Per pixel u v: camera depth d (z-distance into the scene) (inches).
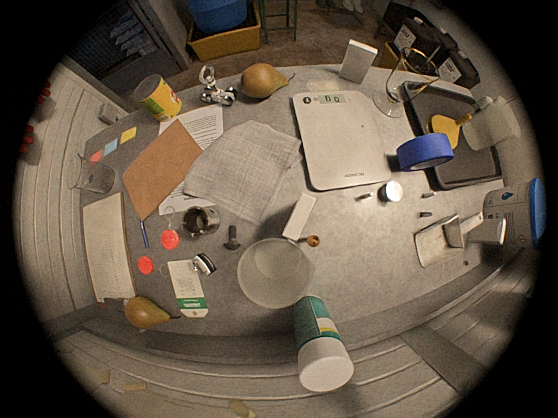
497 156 11.93
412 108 12.74
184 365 9.12
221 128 14.10
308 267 13.07
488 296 7.61
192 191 13.04
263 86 12.04
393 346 8.46
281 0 55.07
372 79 14.12
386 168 12.71
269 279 13.09
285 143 13.12
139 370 7.37
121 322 13.08
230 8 32.35
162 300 13.18
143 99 10.42
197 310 13.00
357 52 10.53
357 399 5.27
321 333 7.47
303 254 13.15
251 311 12.93
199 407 5.36
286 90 14.21
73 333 8.47
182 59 46.51
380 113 13.80
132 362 8.02
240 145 13.02
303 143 13.05
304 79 14.27
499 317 4.96
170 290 13.23
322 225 13.26
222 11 32.38
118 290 13.21
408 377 5.40
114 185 14.18
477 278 10.09
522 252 8.81
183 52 46.64
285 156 13.17
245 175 12.98
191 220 11.92
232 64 51.85
